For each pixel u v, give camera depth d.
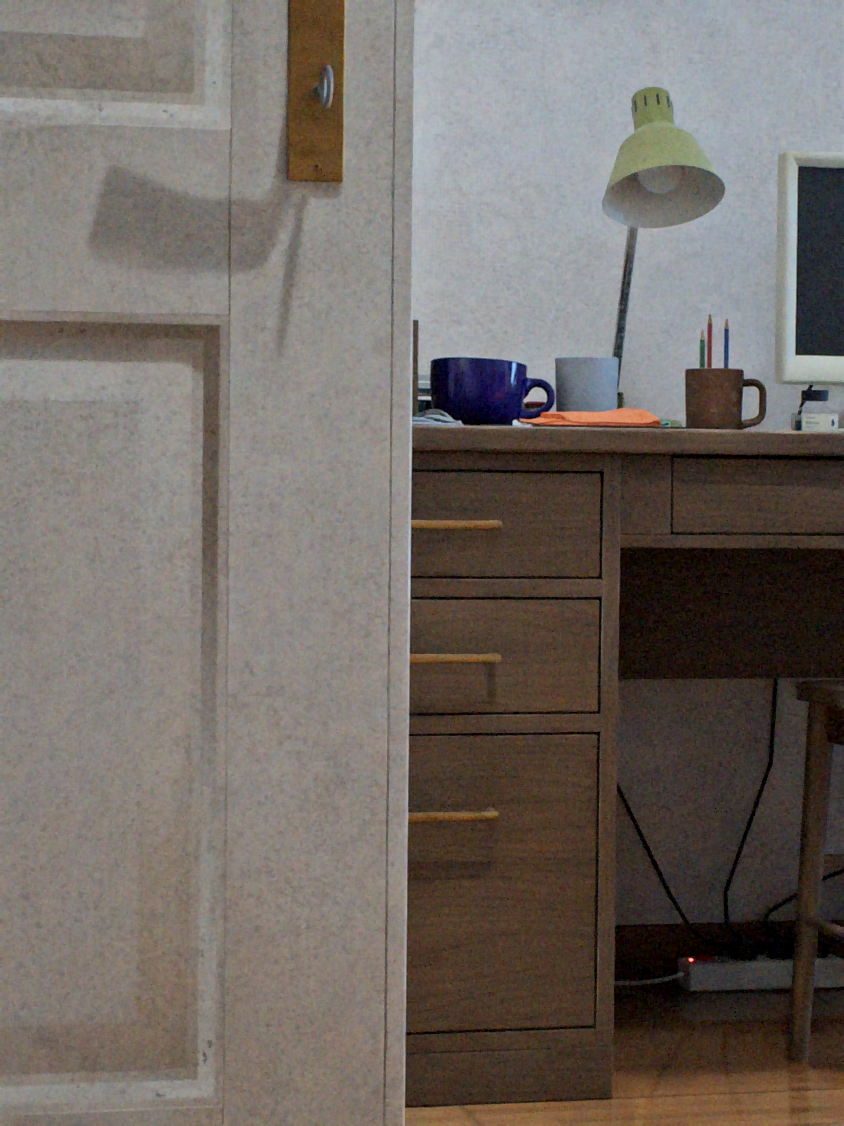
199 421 1.831
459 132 3.586
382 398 1.846
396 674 1.854
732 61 3.665
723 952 3.687
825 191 3.508
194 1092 1.838
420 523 2.834
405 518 1.852
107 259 1.802
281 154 1.825
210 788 1.834
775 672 3.643
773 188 3.683
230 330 1.822
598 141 3.627
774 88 3.679
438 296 3.587
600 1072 2.938
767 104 3.677
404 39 1.841
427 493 2.877
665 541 2.939
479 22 3.587
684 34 3.649
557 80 3.612
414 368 3.195
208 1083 1.840
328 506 1.840
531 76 3.604
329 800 1.847
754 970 3.583
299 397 1.833
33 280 1.792
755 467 2.959
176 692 1.832
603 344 3.638
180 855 1.837
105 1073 1.832
